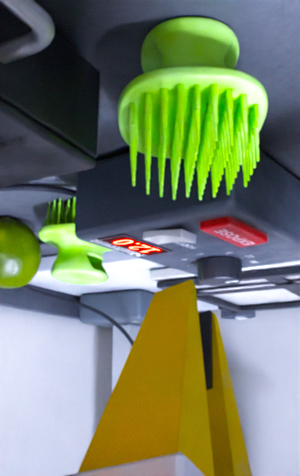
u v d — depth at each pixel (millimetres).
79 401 974
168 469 108
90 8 265
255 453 1145
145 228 403
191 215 377
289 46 295
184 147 320
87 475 117
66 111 274
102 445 131
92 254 546
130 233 416
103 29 282
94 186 432
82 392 985
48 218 547
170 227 400
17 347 859
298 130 396
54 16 271
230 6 263
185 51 270
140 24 278
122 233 416
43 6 263
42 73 259
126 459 122
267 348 1187
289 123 385
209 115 263
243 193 373
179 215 381
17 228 585
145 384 144
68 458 925
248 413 1174
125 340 912
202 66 246
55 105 266
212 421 159
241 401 1188
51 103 263
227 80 248
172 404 132
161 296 184
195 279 699
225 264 483
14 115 238
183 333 157
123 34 287
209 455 133
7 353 838
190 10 267
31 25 208
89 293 924
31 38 220
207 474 126
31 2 200
